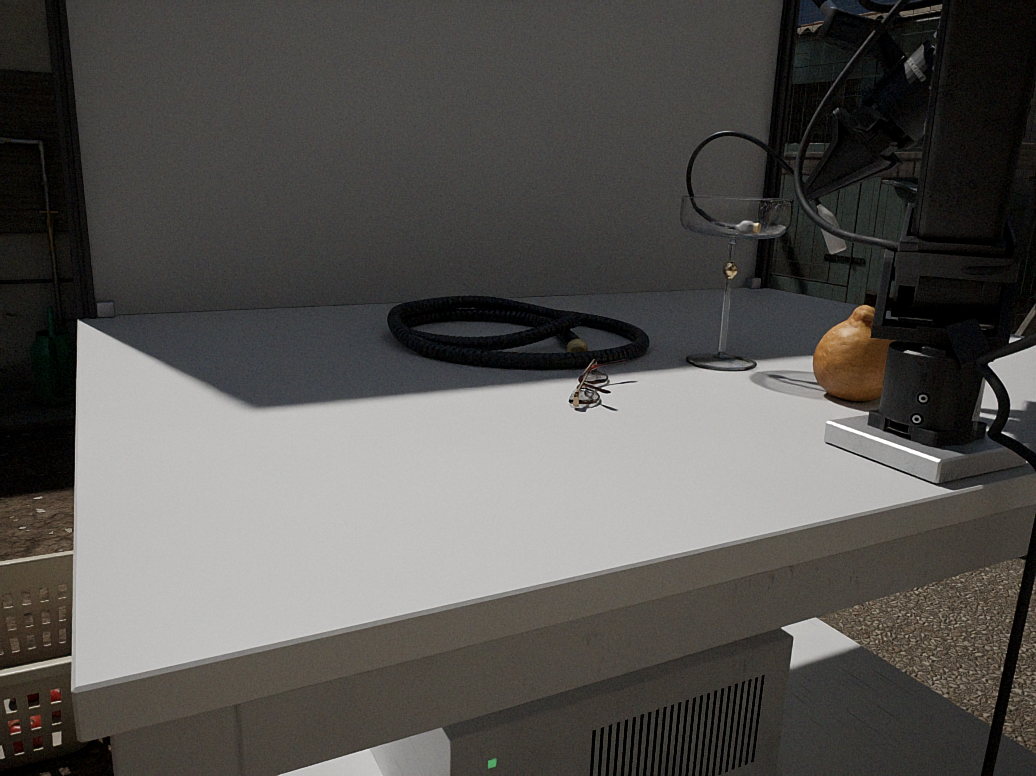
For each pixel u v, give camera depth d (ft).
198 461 1.669
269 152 3.338
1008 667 1.708
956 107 1.546
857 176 2.289
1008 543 1.829
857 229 11.786
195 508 1.441
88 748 4.444
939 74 1.529
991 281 1.676
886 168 2.342
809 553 1.472
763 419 2.093
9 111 10.134
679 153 4.249
